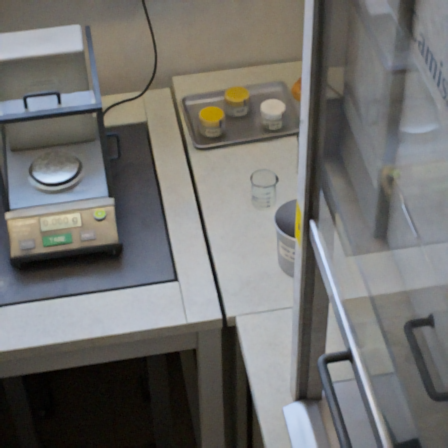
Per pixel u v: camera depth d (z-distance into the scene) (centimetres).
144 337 202.4
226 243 215.7
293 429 183.7
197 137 237.8
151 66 253.0
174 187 227.2
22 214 210.4
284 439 183.7
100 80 253.2
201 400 222.3
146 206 223.4
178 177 229.4
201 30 248.5
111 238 210.1
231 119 241.9
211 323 203.0
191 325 202.4
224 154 234.2
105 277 210.0
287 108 244.2
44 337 199.9
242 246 215.1
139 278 209.7
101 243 209.6
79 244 209.3
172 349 209.7
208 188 226.9
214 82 251.6
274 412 187.6
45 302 205.8
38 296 206.9
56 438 290.7
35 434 241.4
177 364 307.2
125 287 208.5
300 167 151.9
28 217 210.5
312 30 132.7
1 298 206.7
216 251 214.3
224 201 224.1
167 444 253.0
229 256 213.3
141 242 216.3
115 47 247.5
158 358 230.2
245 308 204.0
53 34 211.9
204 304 204.8
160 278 209.6
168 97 248.0
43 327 201.6
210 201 224.1
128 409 296.8
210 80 252.1
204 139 237.4
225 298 205.8
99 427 292.9
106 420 294.4
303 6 248.8
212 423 228.3
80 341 200.0
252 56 256.2
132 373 305.2
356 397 188.0
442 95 107.4
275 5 247.3
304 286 166.0
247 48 254.3
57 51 208.1
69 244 209.2
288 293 206.4
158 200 224.6
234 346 213.9
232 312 203.3
